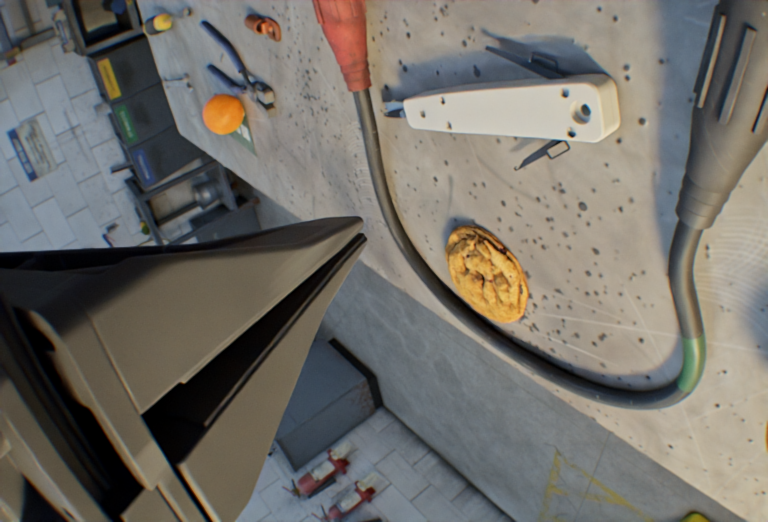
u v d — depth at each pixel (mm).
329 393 3463
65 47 2334
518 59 242
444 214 379
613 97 213
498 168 307
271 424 91
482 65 274
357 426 3730
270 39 462
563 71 233
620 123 222
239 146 701
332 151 475
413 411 3383
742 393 229
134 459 61
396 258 478
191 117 855
